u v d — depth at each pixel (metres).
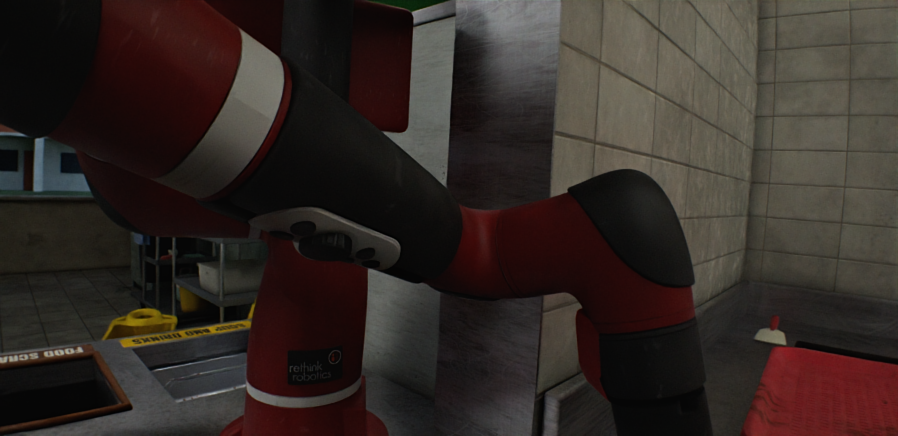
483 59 0.575
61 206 5.202
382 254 0.312
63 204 5.216
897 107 1.109
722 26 1.016
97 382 0.744
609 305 0.358
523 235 0.393
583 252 0.367
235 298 2.756
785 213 1.312
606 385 0.375
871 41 1.142
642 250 0.345
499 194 0.560
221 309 2.610
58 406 0.726
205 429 0.585
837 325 1.198
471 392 0.593
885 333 1.116
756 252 1.367
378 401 0.708
